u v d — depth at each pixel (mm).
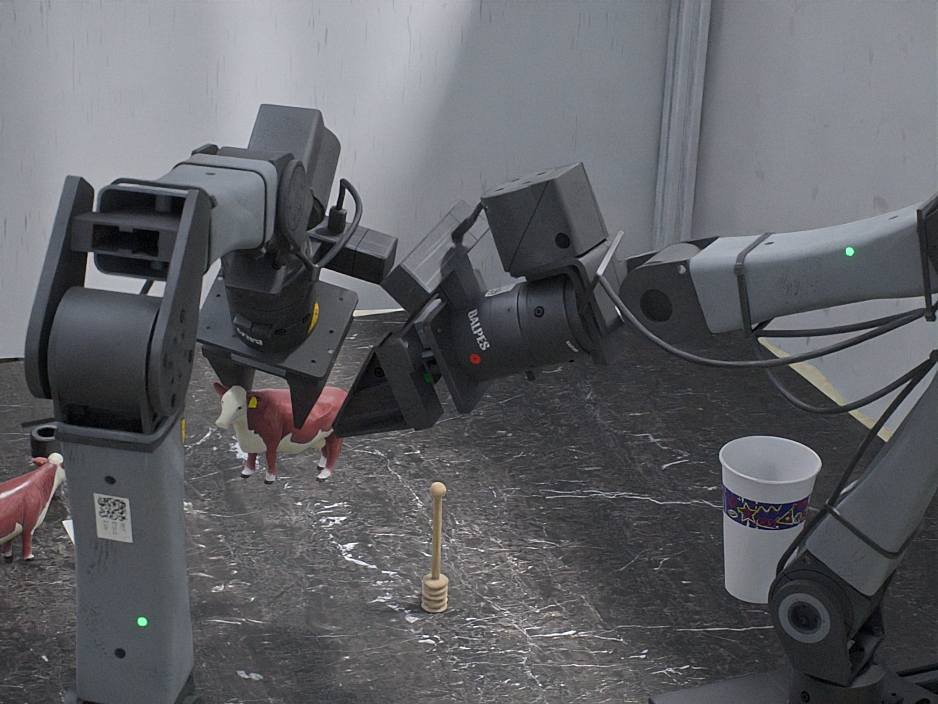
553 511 2017
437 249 1631
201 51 2203
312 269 1574
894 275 1466
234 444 2107
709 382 2269
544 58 2362
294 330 1629
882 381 2189
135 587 1353
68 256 1298
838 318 2251
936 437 1493
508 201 1592
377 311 4179
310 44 2257
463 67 2326
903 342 2149
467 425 2162
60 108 2166
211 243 1347
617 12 2368
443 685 1760
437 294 1677
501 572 1918
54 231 1289
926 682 1737
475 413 2185
